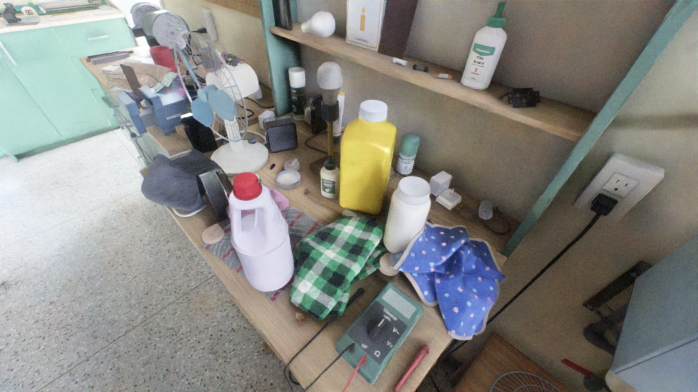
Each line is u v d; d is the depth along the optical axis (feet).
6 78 6.367
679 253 1.443
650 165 1.540
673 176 1.514
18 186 6.604
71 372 3.927
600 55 1.467
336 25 2.586
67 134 7.602
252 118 3.320
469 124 2.142
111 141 8.021
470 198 2.412
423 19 2.013
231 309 4.614
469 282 1.781
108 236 5.621
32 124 7.033
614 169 1.598
